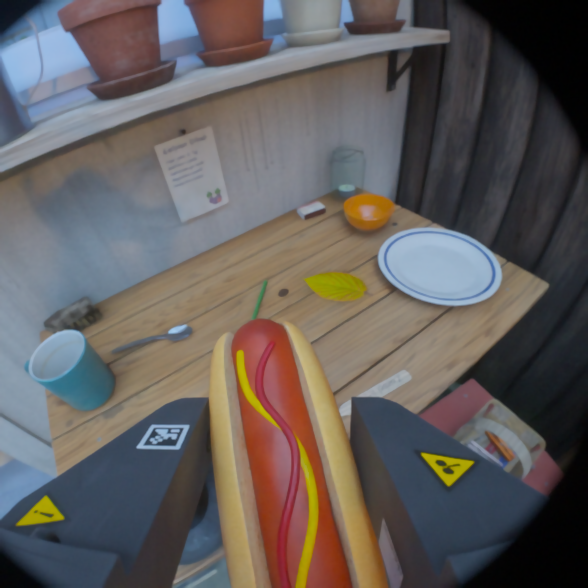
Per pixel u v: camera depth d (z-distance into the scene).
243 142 0.579
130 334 0.535
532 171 0.540
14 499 1.029
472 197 0.686
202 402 0.113
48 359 0.424
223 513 0.092
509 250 0.662
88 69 0.444
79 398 0.408
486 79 0.533
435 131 0.689
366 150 0.751
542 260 0.607
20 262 0.490
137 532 0.057
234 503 0.090
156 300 0.586
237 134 0.564
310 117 0.620
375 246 0.596
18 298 0.520
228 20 0.372
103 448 0.086
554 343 0.652
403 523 0.061
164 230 0.599
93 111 0.335
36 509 0.061
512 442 0.440
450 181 0.716
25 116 0.335
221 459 0.099
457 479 0.066
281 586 0.078
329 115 0.640
